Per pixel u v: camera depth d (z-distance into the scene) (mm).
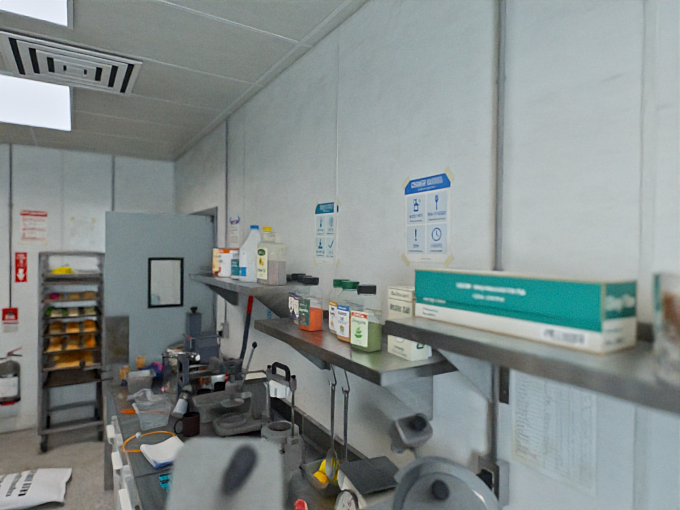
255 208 2731
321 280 2002
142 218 3237
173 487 554
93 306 4502
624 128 902
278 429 1834
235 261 2388
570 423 997
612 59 923
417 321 1070
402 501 912
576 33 989
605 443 932
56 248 4344
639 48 879
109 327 3133
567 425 1003
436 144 1370
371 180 1668
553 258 1035
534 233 1078
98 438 3952
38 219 4259
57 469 3294
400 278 1518
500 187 1135
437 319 1083
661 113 845
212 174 3581
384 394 1593
